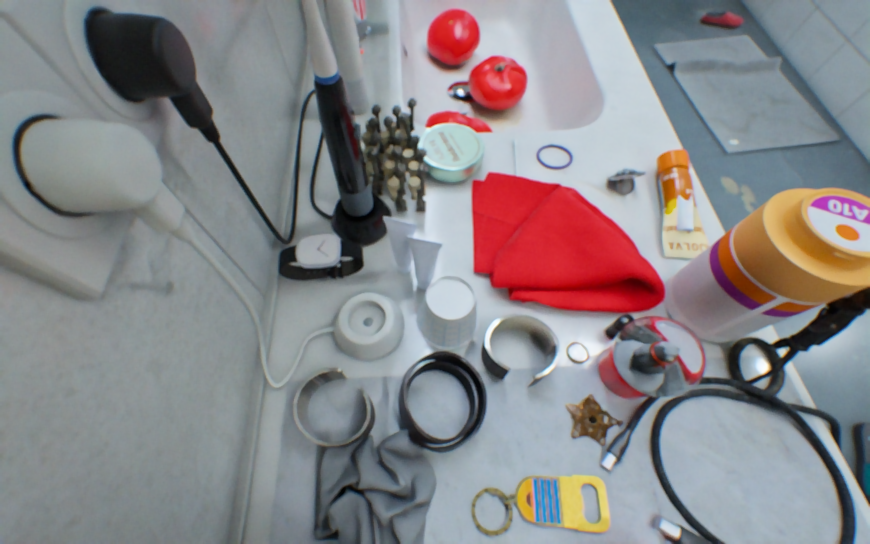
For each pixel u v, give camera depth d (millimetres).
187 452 247
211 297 284
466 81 709
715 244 333
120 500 193
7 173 136
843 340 1275
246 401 333
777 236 273
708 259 333
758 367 363
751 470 323
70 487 167
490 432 334
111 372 189
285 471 318
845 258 252
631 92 545
